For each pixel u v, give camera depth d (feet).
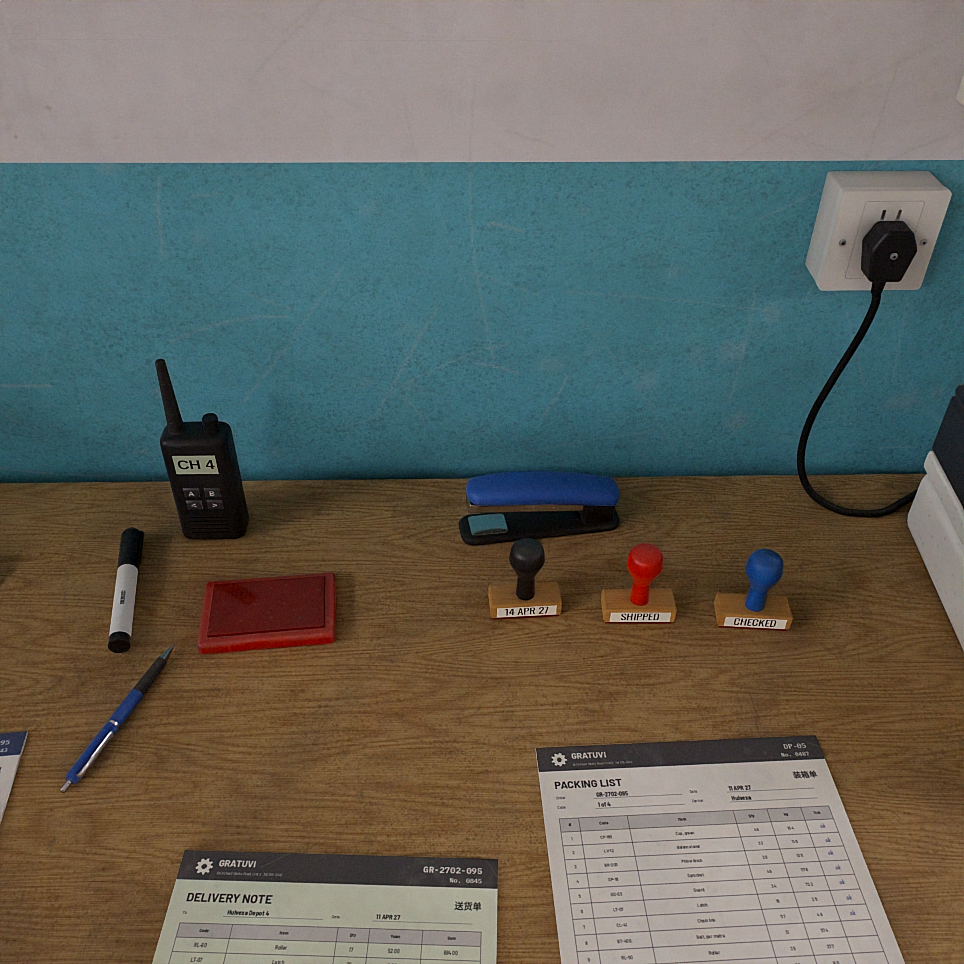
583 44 2.344
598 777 2.250
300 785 2.238
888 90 2.432
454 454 3.147
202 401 2.990
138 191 2.555
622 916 1.996
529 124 2.465
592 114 2.452
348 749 2.314
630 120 2.464
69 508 2.987
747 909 2.009
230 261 2.690
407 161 2.519
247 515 2.904
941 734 2.359
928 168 2.565
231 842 2.127
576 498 2.811
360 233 2.645
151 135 2.461
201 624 2.569
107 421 3.031
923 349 2.930
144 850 2.111
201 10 2.276
